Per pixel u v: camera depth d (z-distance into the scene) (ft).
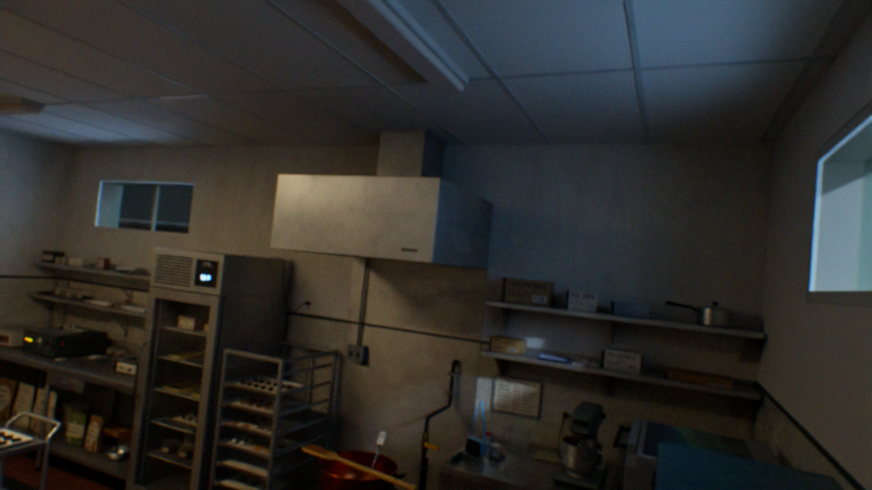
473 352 12.021
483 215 11.525
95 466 13.500
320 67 8.326
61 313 17.918
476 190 12.304
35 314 17.614
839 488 3.858
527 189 11.823
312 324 13.836
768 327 9.148
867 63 5.222
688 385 9.468
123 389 13.308
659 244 10.655
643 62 7.000
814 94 7.223
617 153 11.112
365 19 5.988
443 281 12.445
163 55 8.465
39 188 17.452
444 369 12.268
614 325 10.845
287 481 12.363
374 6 5.677
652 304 10.622
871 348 4.564
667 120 9.282
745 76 7.132
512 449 10.975
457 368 12.144
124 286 16.786
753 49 6.340
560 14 5.950
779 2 5.293
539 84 8.152
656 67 7.094
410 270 12.809
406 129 11.512
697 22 5.836
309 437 13.608
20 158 16.885
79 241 17.829
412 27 6.375
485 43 6.885
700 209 10.408
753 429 9.778
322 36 7.155
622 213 10.982
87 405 16.308
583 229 11.271
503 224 11.982
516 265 11.791
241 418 12.505
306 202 10.362
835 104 6.200
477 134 11.443
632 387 10.653
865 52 5.305
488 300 11.233
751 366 9.867
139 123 13.488
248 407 11.920
